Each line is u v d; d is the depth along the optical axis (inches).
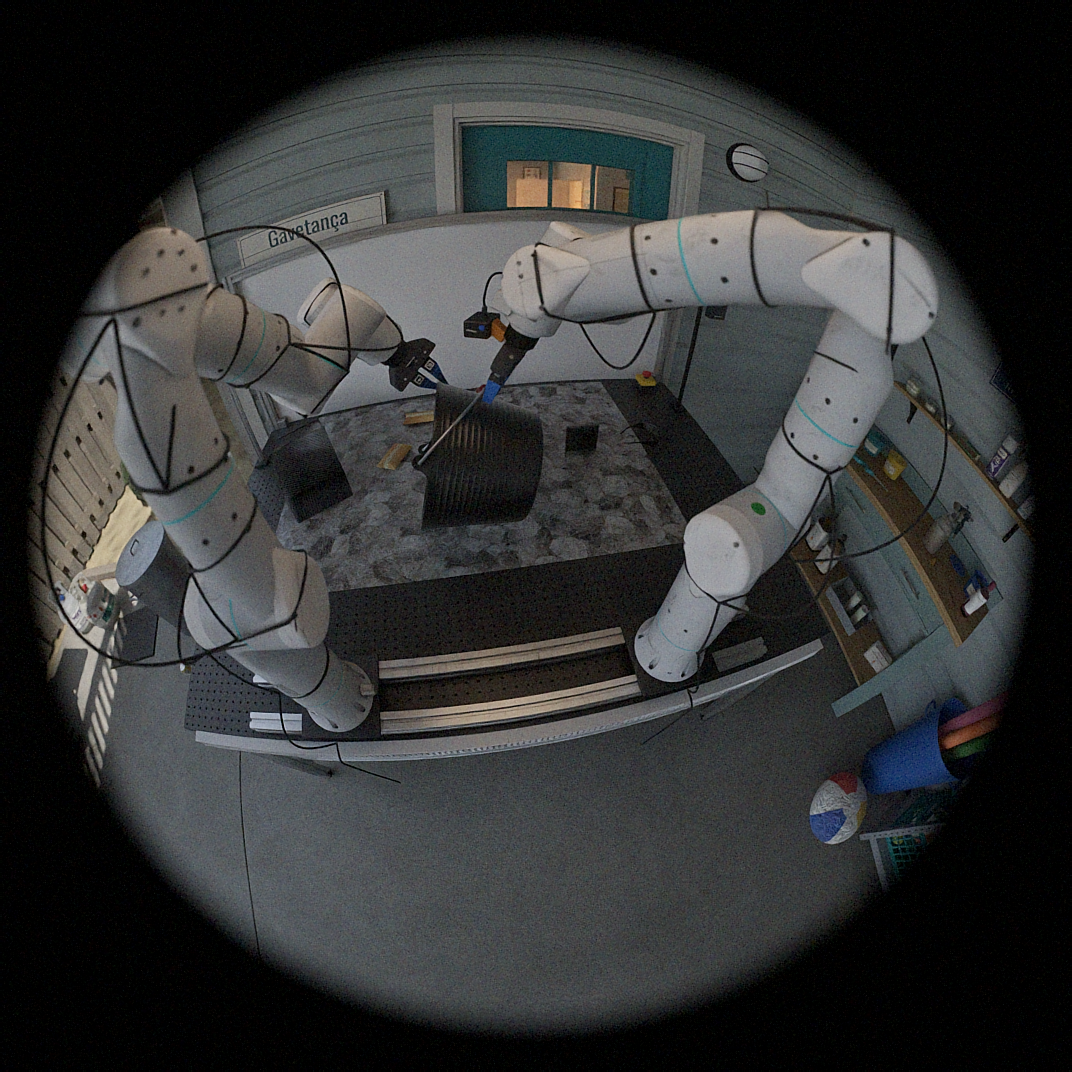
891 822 34.04
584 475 47.04
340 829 45.15
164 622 65.81
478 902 39.26
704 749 55.58
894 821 33.93
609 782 53.12
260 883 34.21
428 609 35.25
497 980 28.98
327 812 46.78
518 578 37.61
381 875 40.74
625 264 12.57
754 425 83.06
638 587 36.98
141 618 64.53
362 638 33.00
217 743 24.26
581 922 36.81
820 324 61.40
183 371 7.71
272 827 42.50
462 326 52.17
